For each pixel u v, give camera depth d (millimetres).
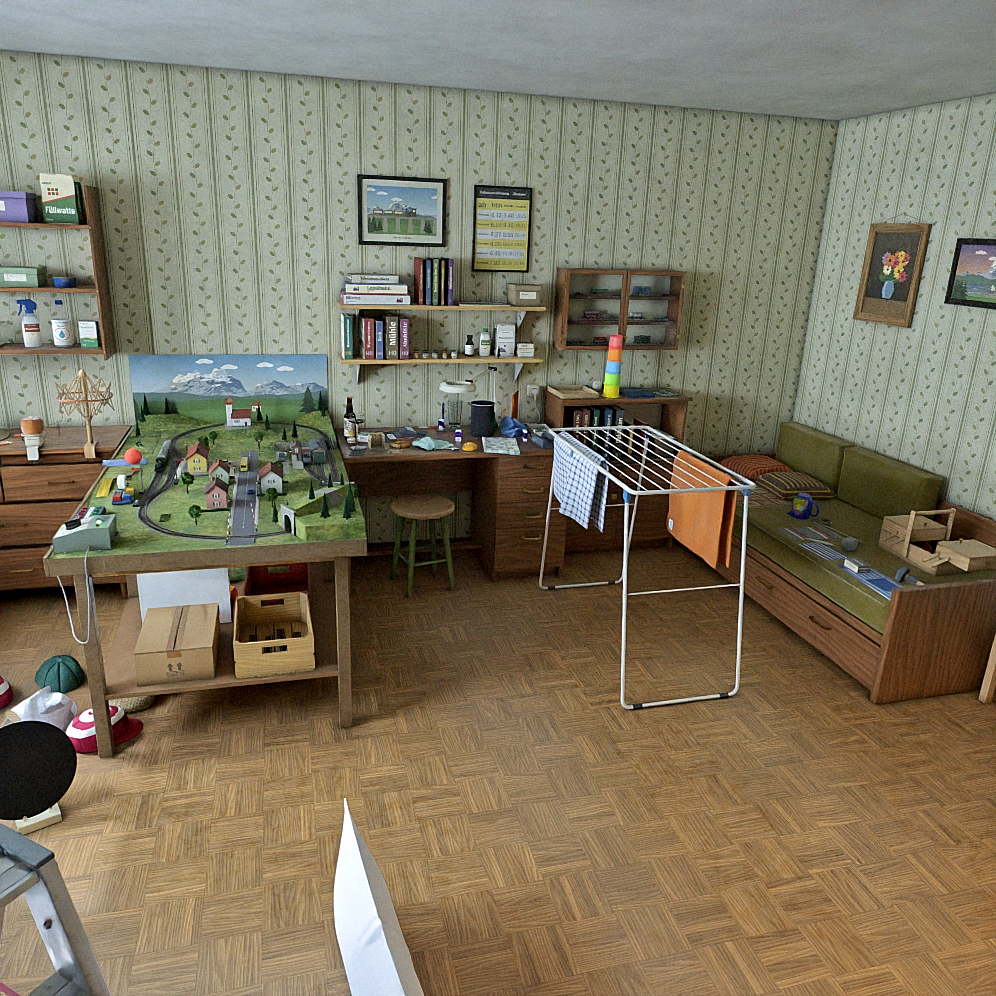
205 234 3919
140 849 2402
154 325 3987
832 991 2029
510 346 4393
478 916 2212
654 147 4363
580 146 4258
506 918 2209
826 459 4586
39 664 3369
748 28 2673
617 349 4389
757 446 5142
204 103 3745
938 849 2522
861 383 4524
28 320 3710
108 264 3850
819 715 3214
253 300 4072
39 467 3640
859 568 3486
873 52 2940
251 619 3220
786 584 3867
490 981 2022
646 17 2586
